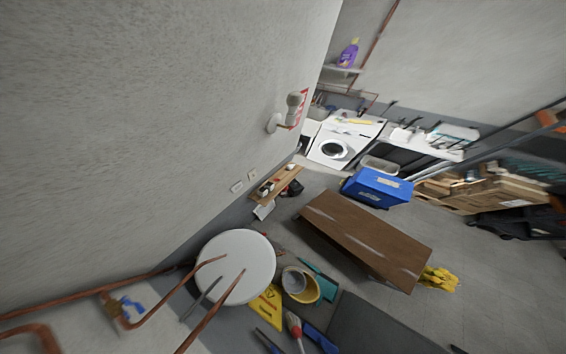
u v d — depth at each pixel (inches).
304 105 29.43
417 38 50.13
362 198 75.91
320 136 80.44
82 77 7.03
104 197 11.42
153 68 8.74
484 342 47.12
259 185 42.01
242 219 53.91
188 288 28.98
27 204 8.41
